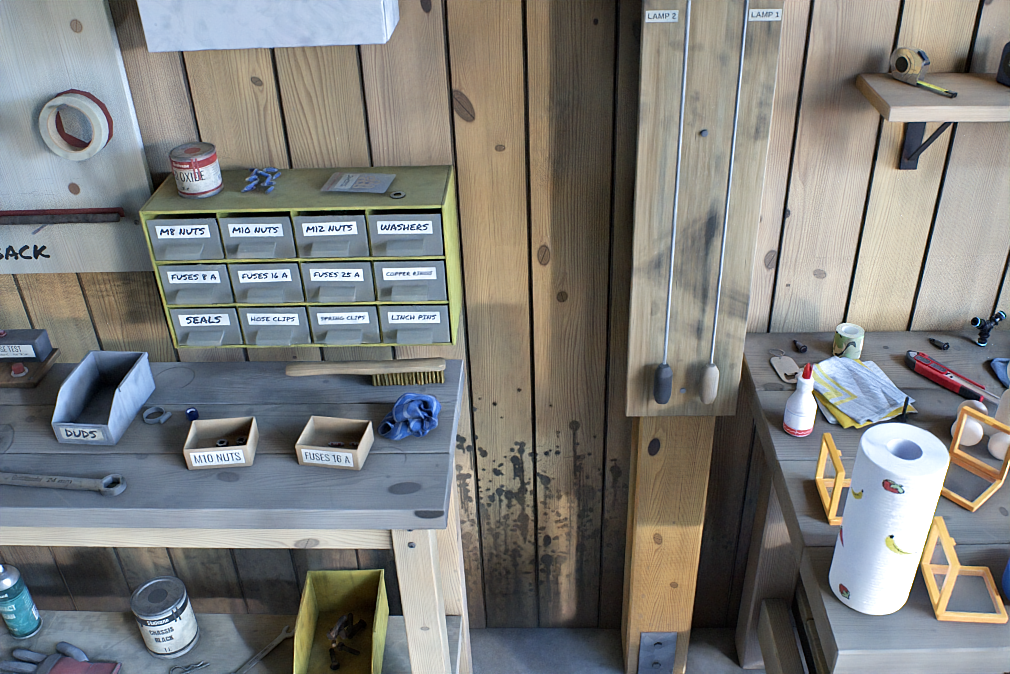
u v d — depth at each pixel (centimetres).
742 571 213.9
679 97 136.8
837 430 151.8
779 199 162.8
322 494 137.0
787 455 147.1
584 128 156.9
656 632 204.7
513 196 164.2
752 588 201.0
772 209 163.9
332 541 143.1
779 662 186.2
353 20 133.0
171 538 143.9
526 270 172.2
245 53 151.3
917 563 116.9
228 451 140.9
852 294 172.9
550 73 151.9
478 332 180.0
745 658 211.7
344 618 184.5
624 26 147.3
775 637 191.4
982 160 157.6
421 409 150.0
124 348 184.3
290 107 156.1
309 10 132.4
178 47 135.7
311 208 148.1
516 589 219.0
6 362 166.7
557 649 221.1
